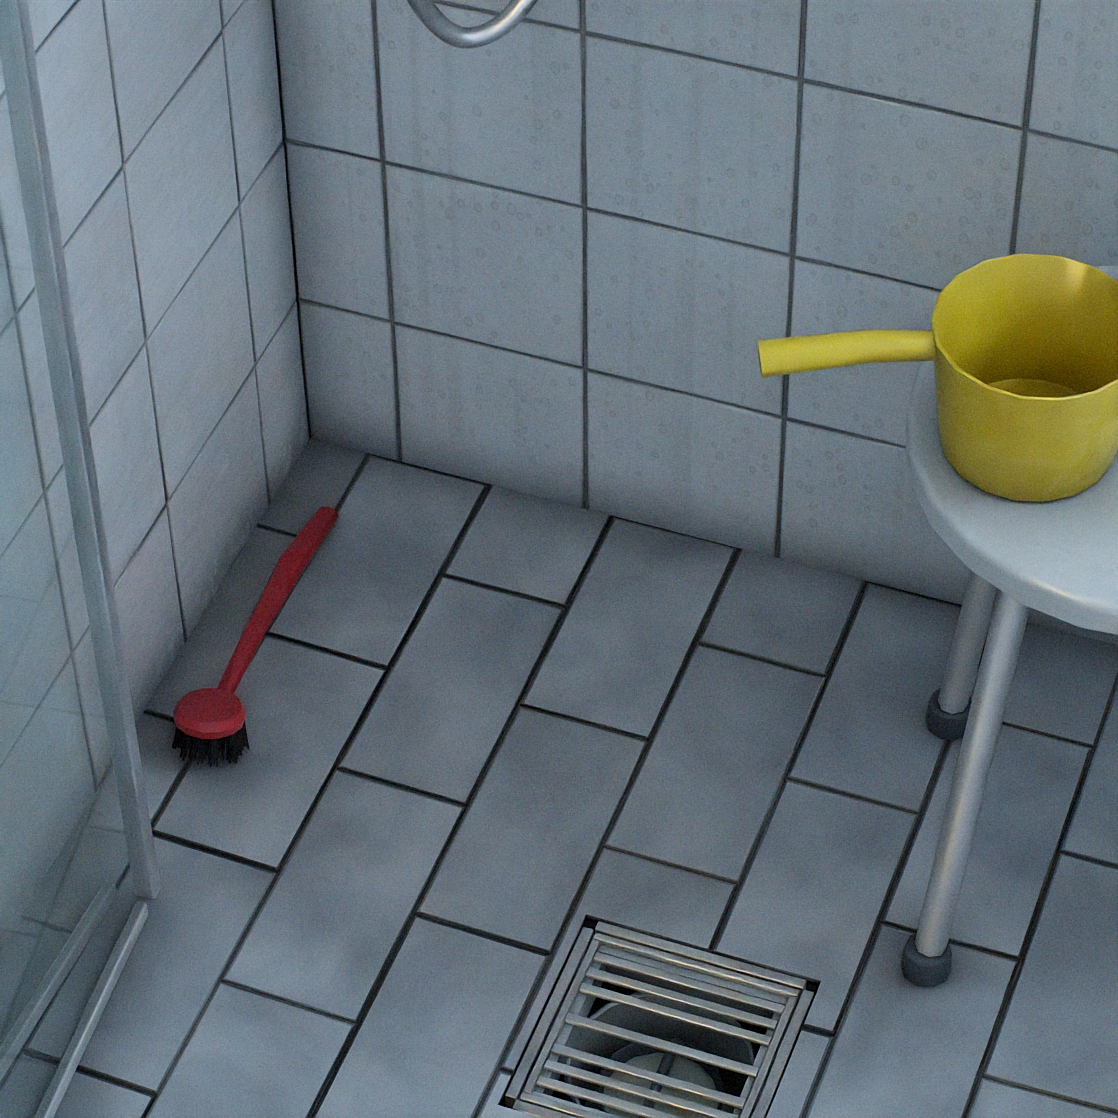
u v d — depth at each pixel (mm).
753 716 2394
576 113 2267
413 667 2431
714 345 2373
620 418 2459
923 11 2102
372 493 2555
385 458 2581
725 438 2434
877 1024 2204
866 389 2349
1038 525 1937
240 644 2400
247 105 2299
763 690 2411
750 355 2367
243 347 2411
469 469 2557
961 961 2239
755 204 2266
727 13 2160
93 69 2040
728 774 2357
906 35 2120
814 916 2269
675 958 2247
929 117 2159
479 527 2528
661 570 2494
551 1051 2197
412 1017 2212
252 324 2418
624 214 2316
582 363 2434
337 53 2307
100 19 2031
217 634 2453
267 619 2418
